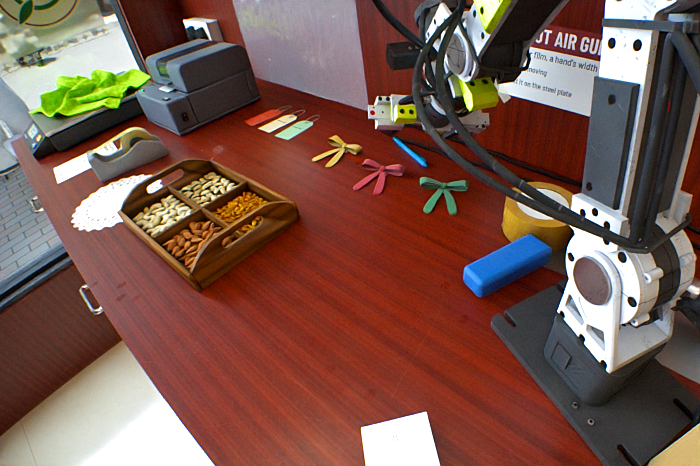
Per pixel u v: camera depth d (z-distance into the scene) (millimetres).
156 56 828
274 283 501
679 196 275
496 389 391
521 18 320
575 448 346
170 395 387
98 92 855
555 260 518
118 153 732
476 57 362
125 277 514
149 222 576
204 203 605
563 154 642
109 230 594
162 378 402
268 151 759
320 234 570
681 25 170
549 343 384
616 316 288
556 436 354
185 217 558
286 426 366
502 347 426
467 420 368
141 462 1129
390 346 430
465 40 360
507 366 409
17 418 1192
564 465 335
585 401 363
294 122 853
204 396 387
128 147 720
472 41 360
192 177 657
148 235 527
